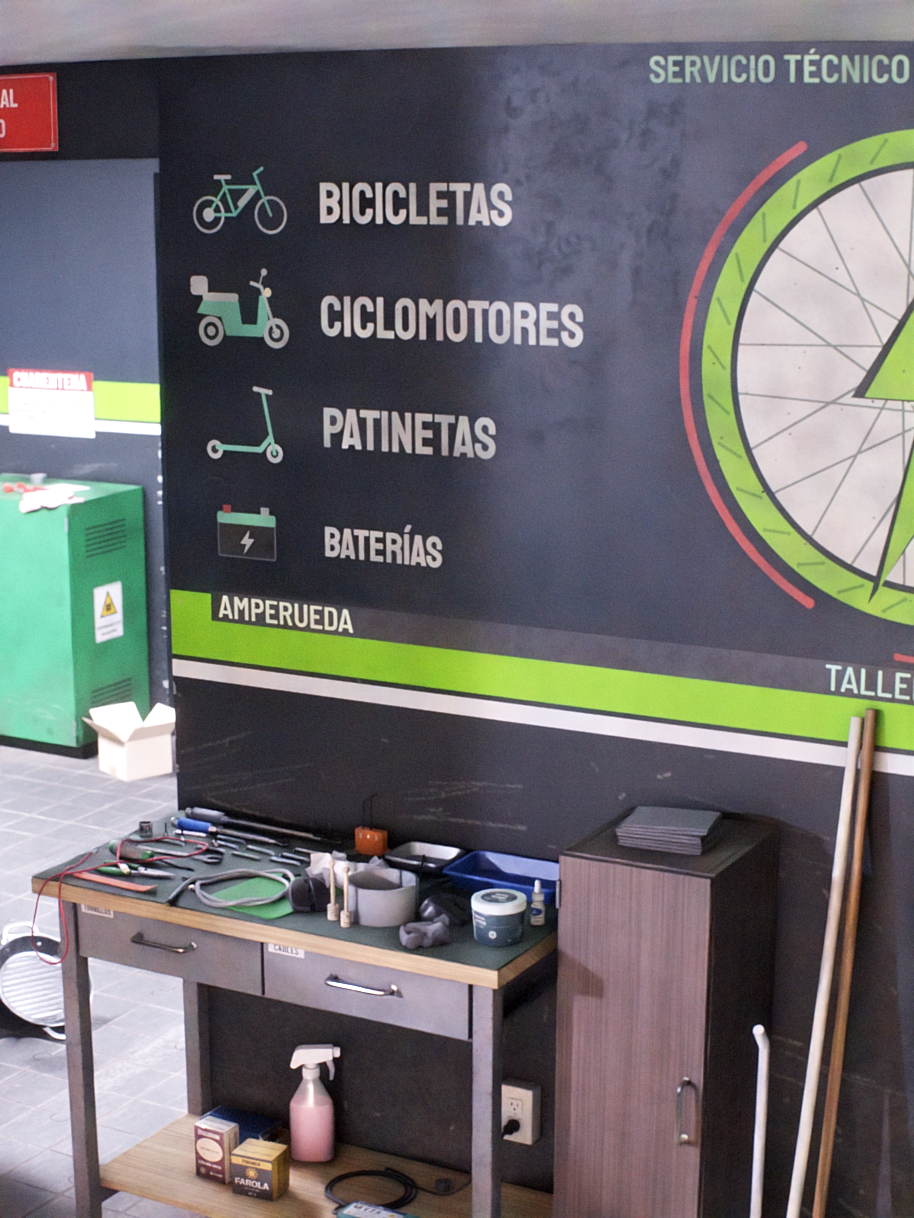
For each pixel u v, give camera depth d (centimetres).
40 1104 533.0
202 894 418.6
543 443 412.9
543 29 330.6
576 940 392.4
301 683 451.5
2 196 845.4
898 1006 397.5
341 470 436.7
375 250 423.1
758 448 391.0
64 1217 475.8
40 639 817.8
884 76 365.4
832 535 387.0
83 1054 441.2
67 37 330.5
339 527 439.6
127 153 448.1
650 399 400.0
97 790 787.2
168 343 452.1
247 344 442.3
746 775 404.6
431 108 410.9
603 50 390.9
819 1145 411.2
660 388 398.5
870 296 374.7
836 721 393.4
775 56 374.7
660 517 403.6
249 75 429.7
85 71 449.5
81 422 845.9
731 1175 402.6
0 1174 496.0
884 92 366.1
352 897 404.5
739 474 393.8
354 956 396.1
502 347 413.3
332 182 424.9
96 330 834.6
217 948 417.1
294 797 458.0
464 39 369.3
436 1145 456.9
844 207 373.8
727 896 383.7
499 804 433.0
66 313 840.3
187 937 420.3
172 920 416.2
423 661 435.6
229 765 465.0
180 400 453.3
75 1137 446.1
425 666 435.6
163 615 844.3
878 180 369.7
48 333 846.6
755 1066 406.4
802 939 405.1
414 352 423.1
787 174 378.0
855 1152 407.5
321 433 437.4
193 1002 474.4
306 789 456.0
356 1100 465.2
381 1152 464.6
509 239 408.1
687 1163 389.5
